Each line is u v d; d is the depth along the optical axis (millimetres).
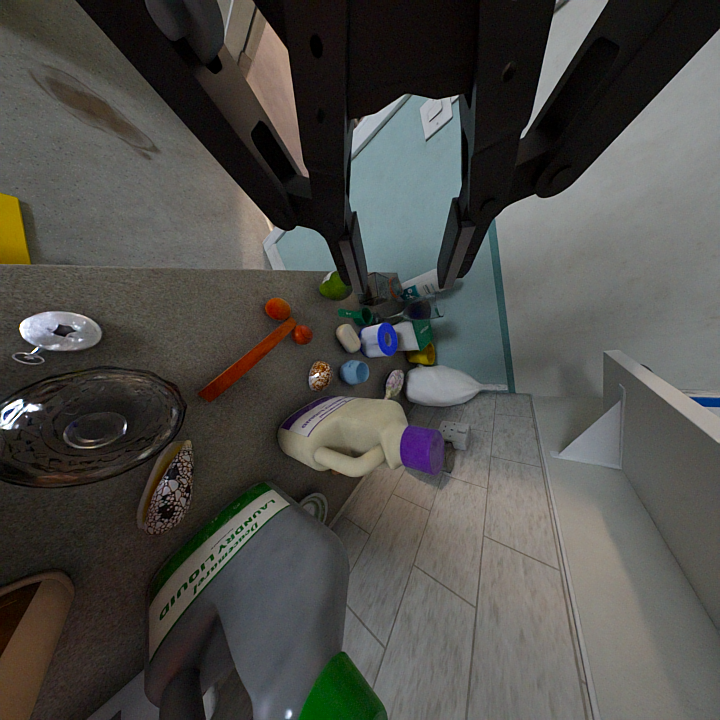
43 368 187
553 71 425
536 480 400
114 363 220
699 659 198
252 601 166
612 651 215
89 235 725
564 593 256
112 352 219
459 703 207
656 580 250
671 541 265
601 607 243
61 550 186
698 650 203
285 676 131
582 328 548
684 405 232
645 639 216
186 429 262
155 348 246
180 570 213
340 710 117
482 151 52
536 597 259
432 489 446
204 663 170
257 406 334
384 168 688
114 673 202
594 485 371
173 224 914
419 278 672
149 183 863
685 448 224
